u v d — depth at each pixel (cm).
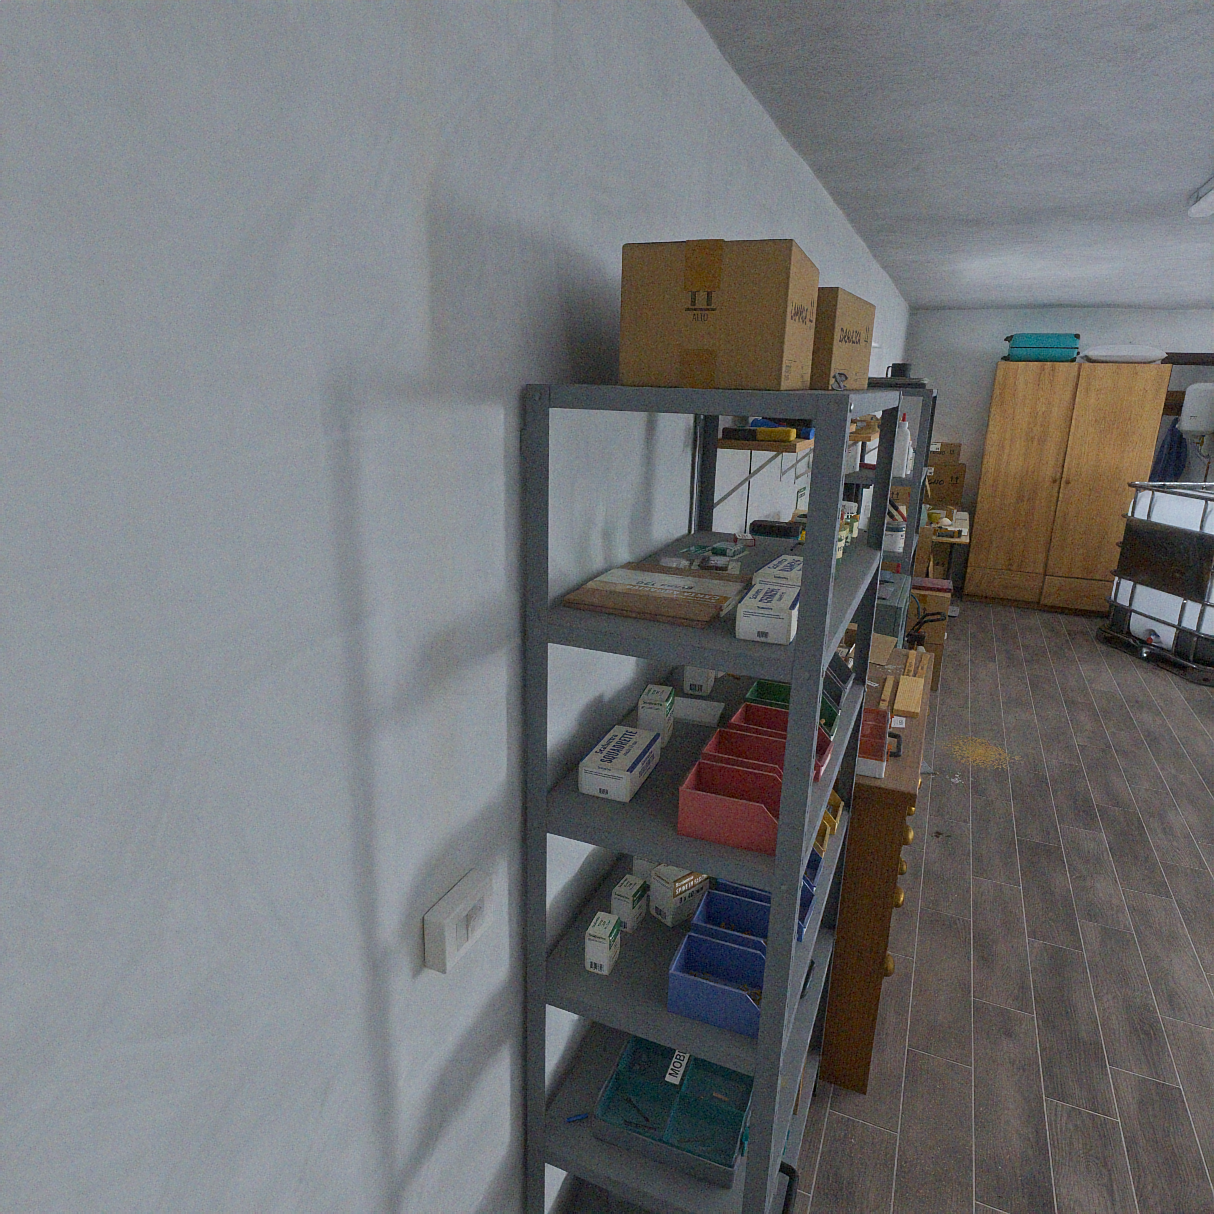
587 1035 169.4
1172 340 651.9
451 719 103.9
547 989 132.8
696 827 118.5
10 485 51.6
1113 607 590.2
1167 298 587.2
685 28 145.9
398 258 82.7
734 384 104.1
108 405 56.9
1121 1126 206.9
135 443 59.2
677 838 119.0
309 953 84.1
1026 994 251.0
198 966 70.7
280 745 76.4
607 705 154.9
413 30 80.5
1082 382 632.1
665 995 132.1
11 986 56.0
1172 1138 203.8
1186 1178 193.6
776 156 216.4
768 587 118.2
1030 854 326.5
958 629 626.6
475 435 99.9
